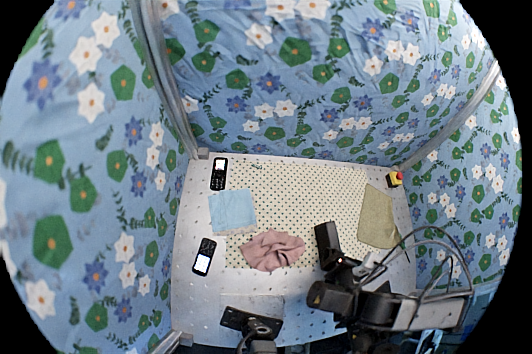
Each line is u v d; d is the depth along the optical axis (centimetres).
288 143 55.7
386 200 57.8
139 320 19.0
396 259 45.7
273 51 26.5
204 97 37.8
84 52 7.8
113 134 19.2
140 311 20.7
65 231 9.2
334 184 59.7
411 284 39.1
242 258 45.4
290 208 54.1
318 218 53.0
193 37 22.7
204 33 22.2
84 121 12.4
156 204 35.7
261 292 40.8
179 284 39.3
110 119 17.8
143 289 24.6
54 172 8.1
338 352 69.0
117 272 18.1
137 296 21.7
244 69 30.7
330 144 54.7
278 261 45.3
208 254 43.9
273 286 41.9
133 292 20.8
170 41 22.4
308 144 55.6
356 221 53.2
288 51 26.2
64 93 7.5
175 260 42.7
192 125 47.6
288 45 24.9
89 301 9.1
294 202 55.2
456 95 18.5
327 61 27.0
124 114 21.1
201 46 24.8
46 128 6.0
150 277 28.8
